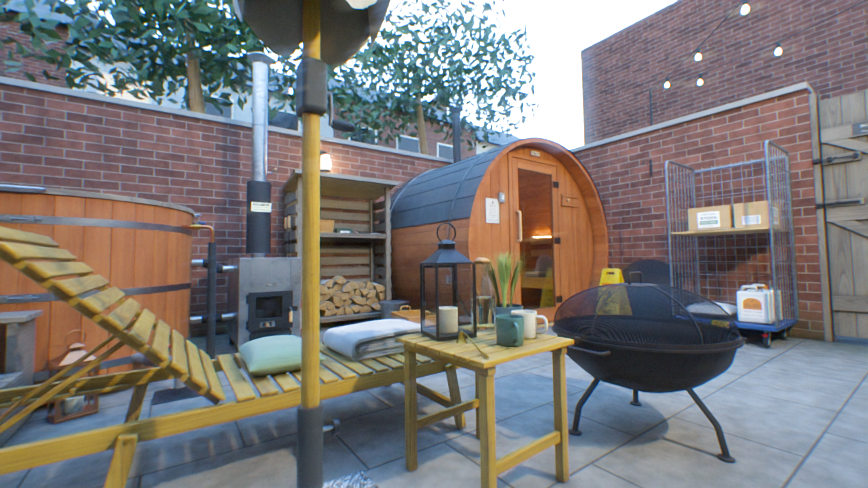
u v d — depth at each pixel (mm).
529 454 1015
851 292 2769
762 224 2850
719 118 3424
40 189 1681
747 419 1511
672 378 1185
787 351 2566
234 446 1345
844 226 2789
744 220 2940
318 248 813
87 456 1289
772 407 1627
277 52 926
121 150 3082
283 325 2697
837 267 2830
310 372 785
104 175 3012
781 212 2800
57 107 2872
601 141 4341
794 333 2985
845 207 2785
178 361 997
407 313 3422
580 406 1412
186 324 2424
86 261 1825
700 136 3545
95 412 1654
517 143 3420
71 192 1784
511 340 1051
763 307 2724
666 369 1173
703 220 3179
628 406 1658
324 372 1261
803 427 1435
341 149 4201
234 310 2712
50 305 1726
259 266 2637
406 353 1196
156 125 3227
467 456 1256
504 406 1677
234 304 2718
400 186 4626
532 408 1650
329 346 1562
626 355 1211
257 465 1218
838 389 1833
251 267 2607
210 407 1000
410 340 1152
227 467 1208
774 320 2827
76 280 973
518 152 3660
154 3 4825
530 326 1148
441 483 1107
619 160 4186
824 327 2852
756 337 3015
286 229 3779
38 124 2808
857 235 2750
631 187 4070
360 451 1298
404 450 1301
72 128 2916
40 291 1706
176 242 2286
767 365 2247
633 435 1388
